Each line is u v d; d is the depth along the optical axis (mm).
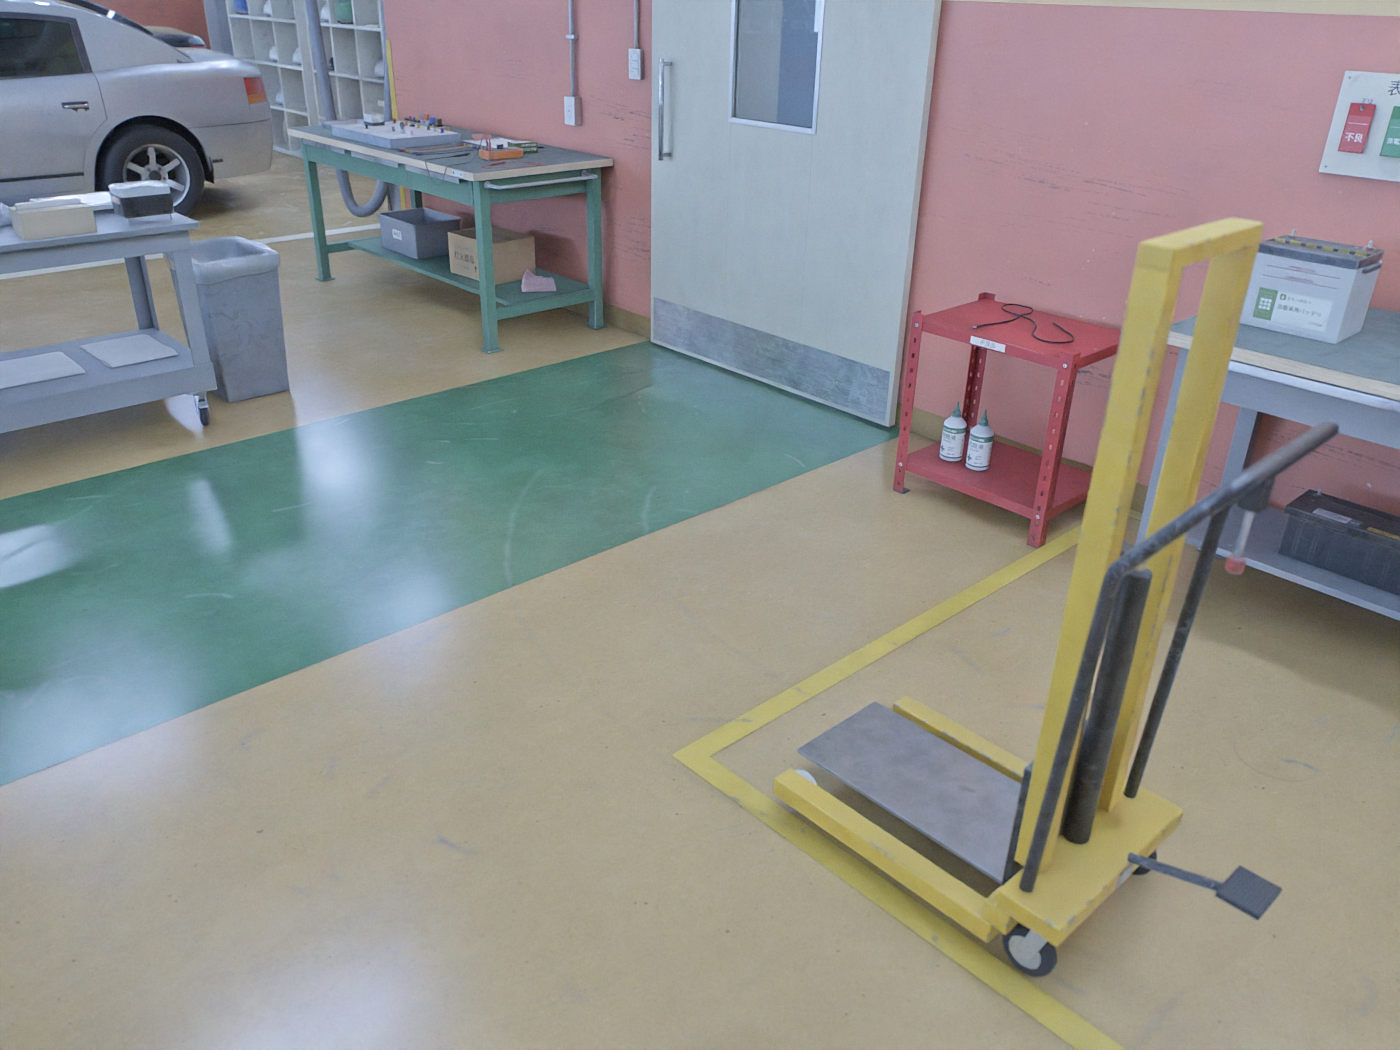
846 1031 1795
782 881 2091
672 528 3420
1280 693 2684
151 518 3405
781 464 3886
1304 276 2596
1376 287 2893
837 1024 1807
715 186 4517
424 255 5760
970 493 3475
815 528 3440
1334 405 2485
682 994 1854
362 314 5475
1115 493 1565
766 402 4452
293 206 7925
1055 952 1859
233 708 2543
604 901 2036
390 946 1932
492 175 4615
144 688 2604
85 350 4118
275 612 2923
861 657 2785
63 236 3559
